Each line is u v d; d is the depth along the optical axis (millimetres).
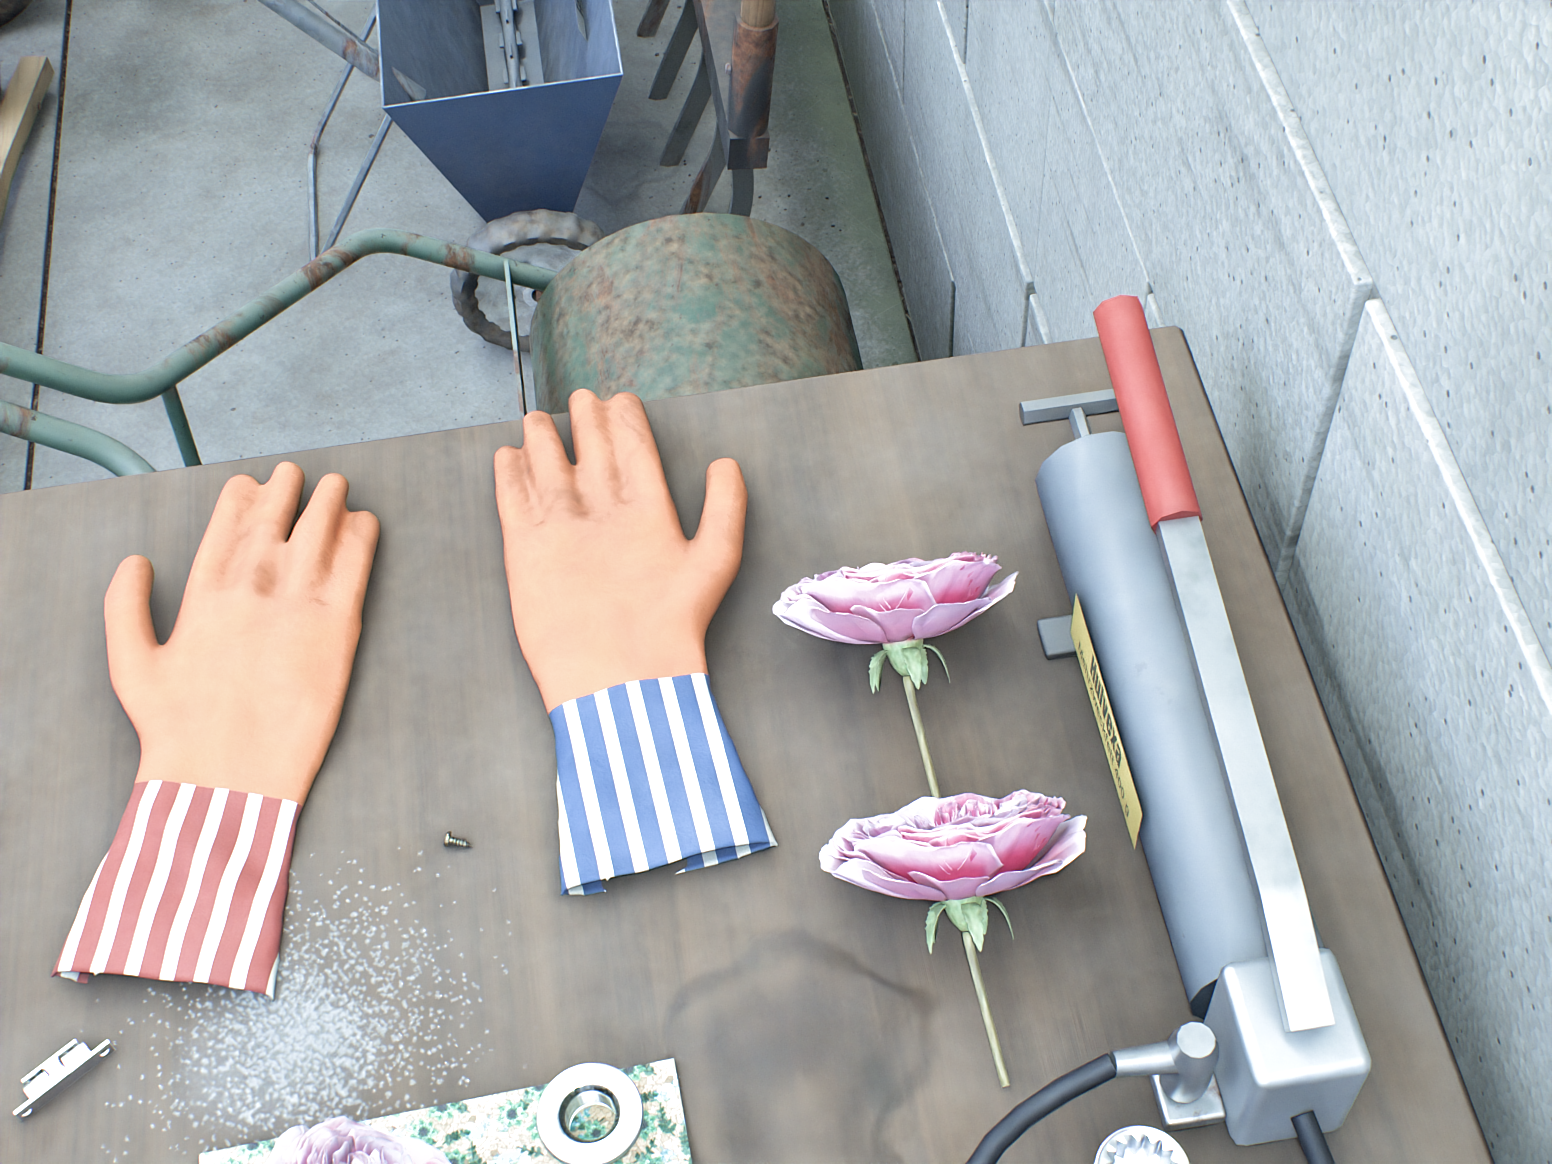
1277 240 951
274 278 2287
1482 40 709
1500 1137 842
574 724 864
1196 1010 770
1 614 927
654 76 2466
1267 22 928
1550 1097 783
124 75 2506
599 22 2067
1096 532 866
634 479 933
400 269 2287
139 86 2493
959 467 956
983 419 973
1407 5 769
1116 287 1284
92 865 848
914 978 803
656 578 895
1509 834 785
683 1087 780
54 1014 809
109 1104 785
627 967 811
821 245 2283
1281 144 926
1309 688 876
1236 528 929
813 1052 787
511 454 956
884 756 864
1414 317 807
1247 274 1004
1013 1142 733
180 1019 805
